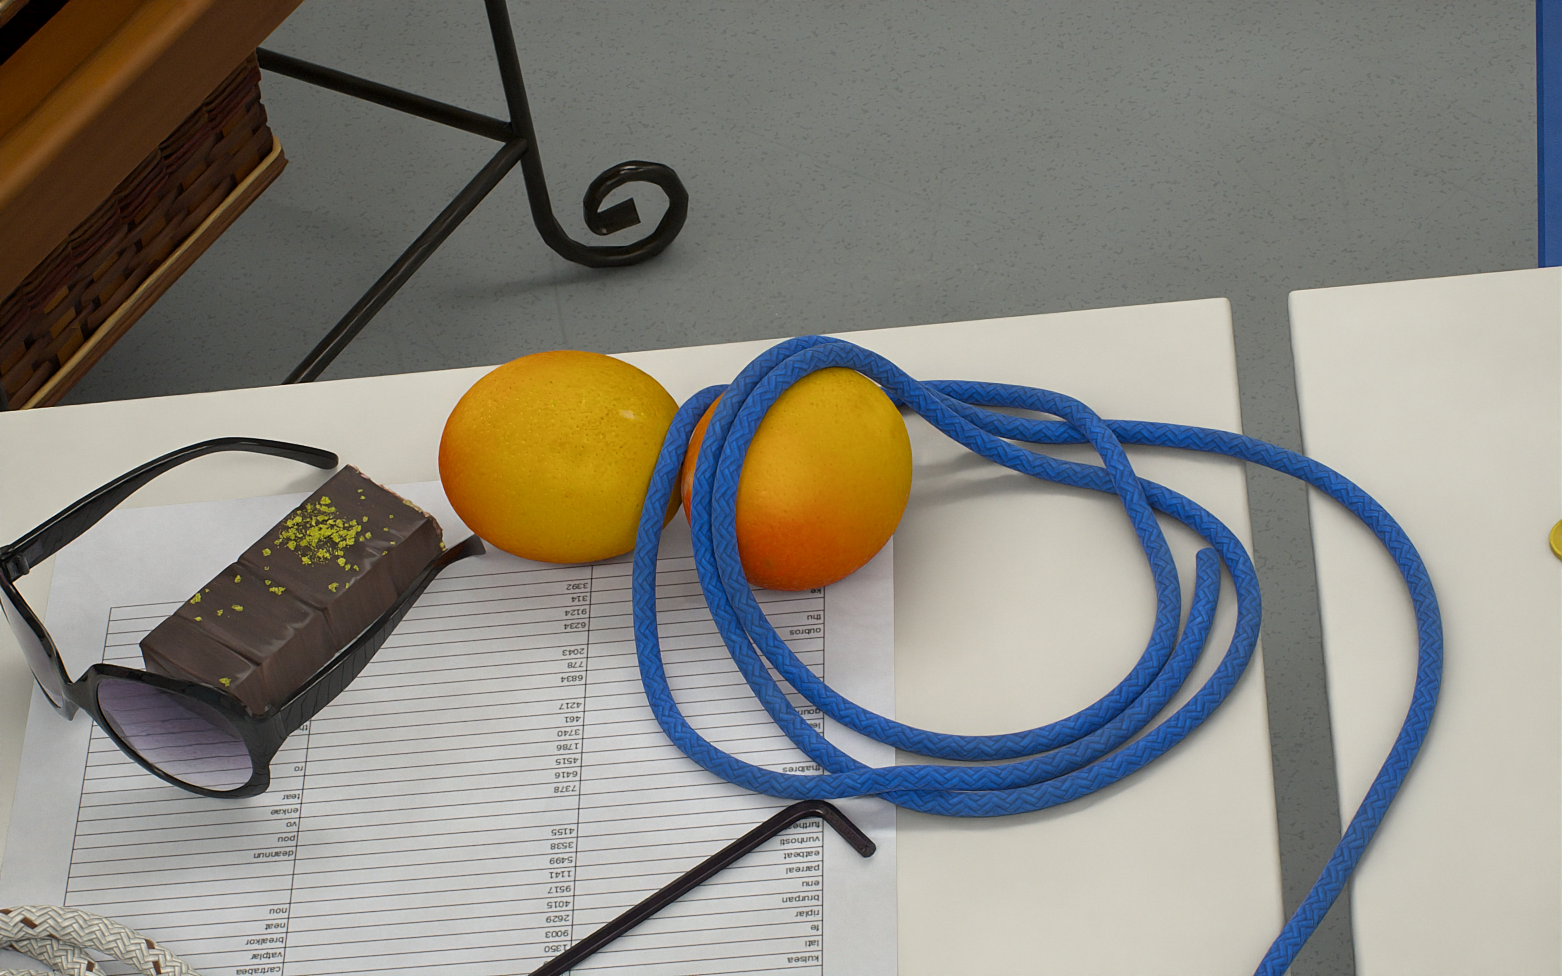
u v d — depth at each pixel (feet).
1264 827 4.735
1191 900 4.677
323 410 5.398
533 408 5.020
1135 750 4.801
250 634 5.040
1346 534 5.024
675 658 5.024
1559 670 4.836
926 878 4.747
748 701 4.963
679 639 5.045
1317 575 4.992
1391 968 4.577
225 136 8.617
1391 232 9.025
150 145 7.993
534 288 9.249
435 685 5.044
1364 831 4.680
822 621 5.035
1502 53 9.377
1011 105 9.464
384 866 4.859
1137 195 9.207
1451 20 9.475
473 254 9.351
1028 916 4.691
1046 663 4.945
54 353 8.355
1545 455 5.071
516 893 4.807
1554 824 4.684
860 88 9.570
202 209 8.618
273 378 9.158
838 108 9.533
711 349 5.383
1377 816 4.697
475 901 4.806
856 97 9.551
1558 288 5.264
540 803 4.895
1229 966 4.608
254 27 8.154
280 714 4.861
